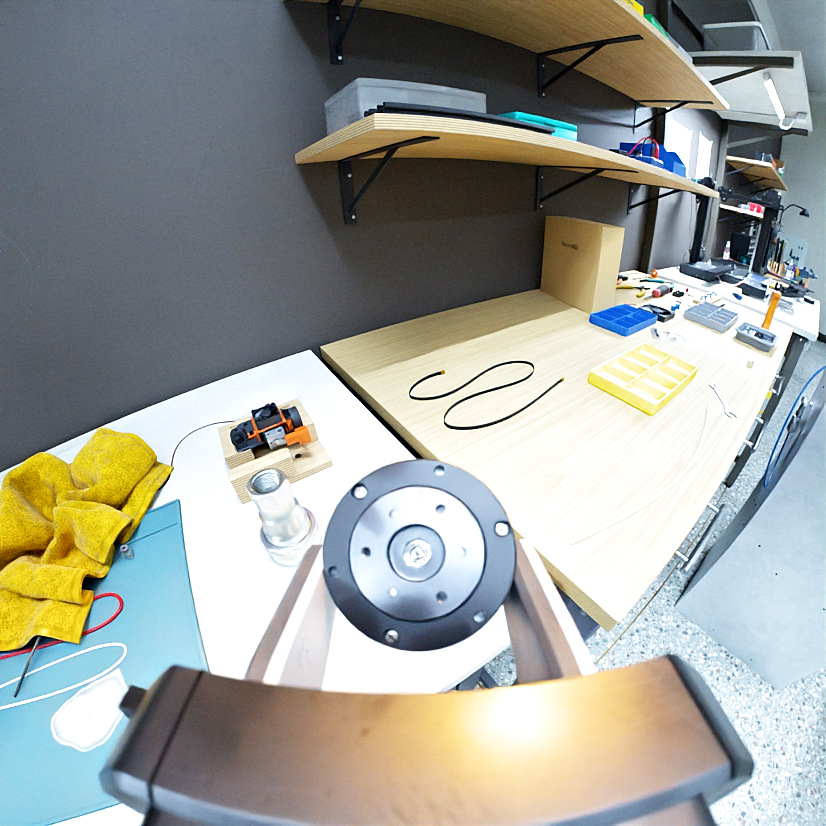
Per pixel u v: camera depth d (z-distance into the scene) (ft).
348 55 1.420
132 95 0.993
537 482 1.204
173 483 1.252
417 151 1.640
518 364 1.916
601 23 1.291
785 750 1.403
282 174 1.629
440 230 2.351
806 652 1.616
